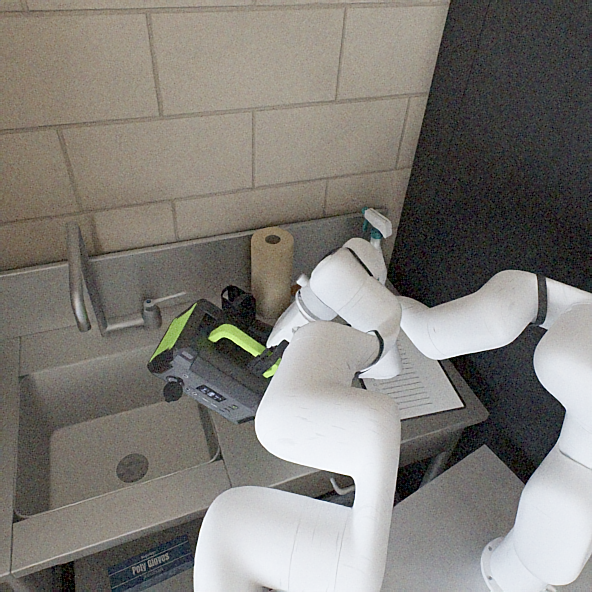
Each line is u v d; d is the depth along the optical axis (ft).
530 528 2.288
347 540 1.442
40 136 3.247
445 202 4.181
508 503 3.487
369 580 1.403
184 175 3.793
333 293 2.263
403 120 4.188
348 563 1.410
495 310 2.243
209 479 3.313
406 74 3.917
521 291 2.339
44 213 3.591
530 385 3.649
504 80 3.315
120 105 3.301
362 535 1.426
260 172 4.016
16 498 3.156
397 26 3.636
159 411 4.568
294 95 3.695
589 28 2.683
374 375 2.963
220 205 4.082
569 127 2.918
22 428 3.596
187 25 3.136
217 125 3.631
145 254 4.041
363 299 2.262
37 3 2.792
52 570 5.085
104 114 3.301
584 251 2.988
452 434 3.945
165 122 3.481
